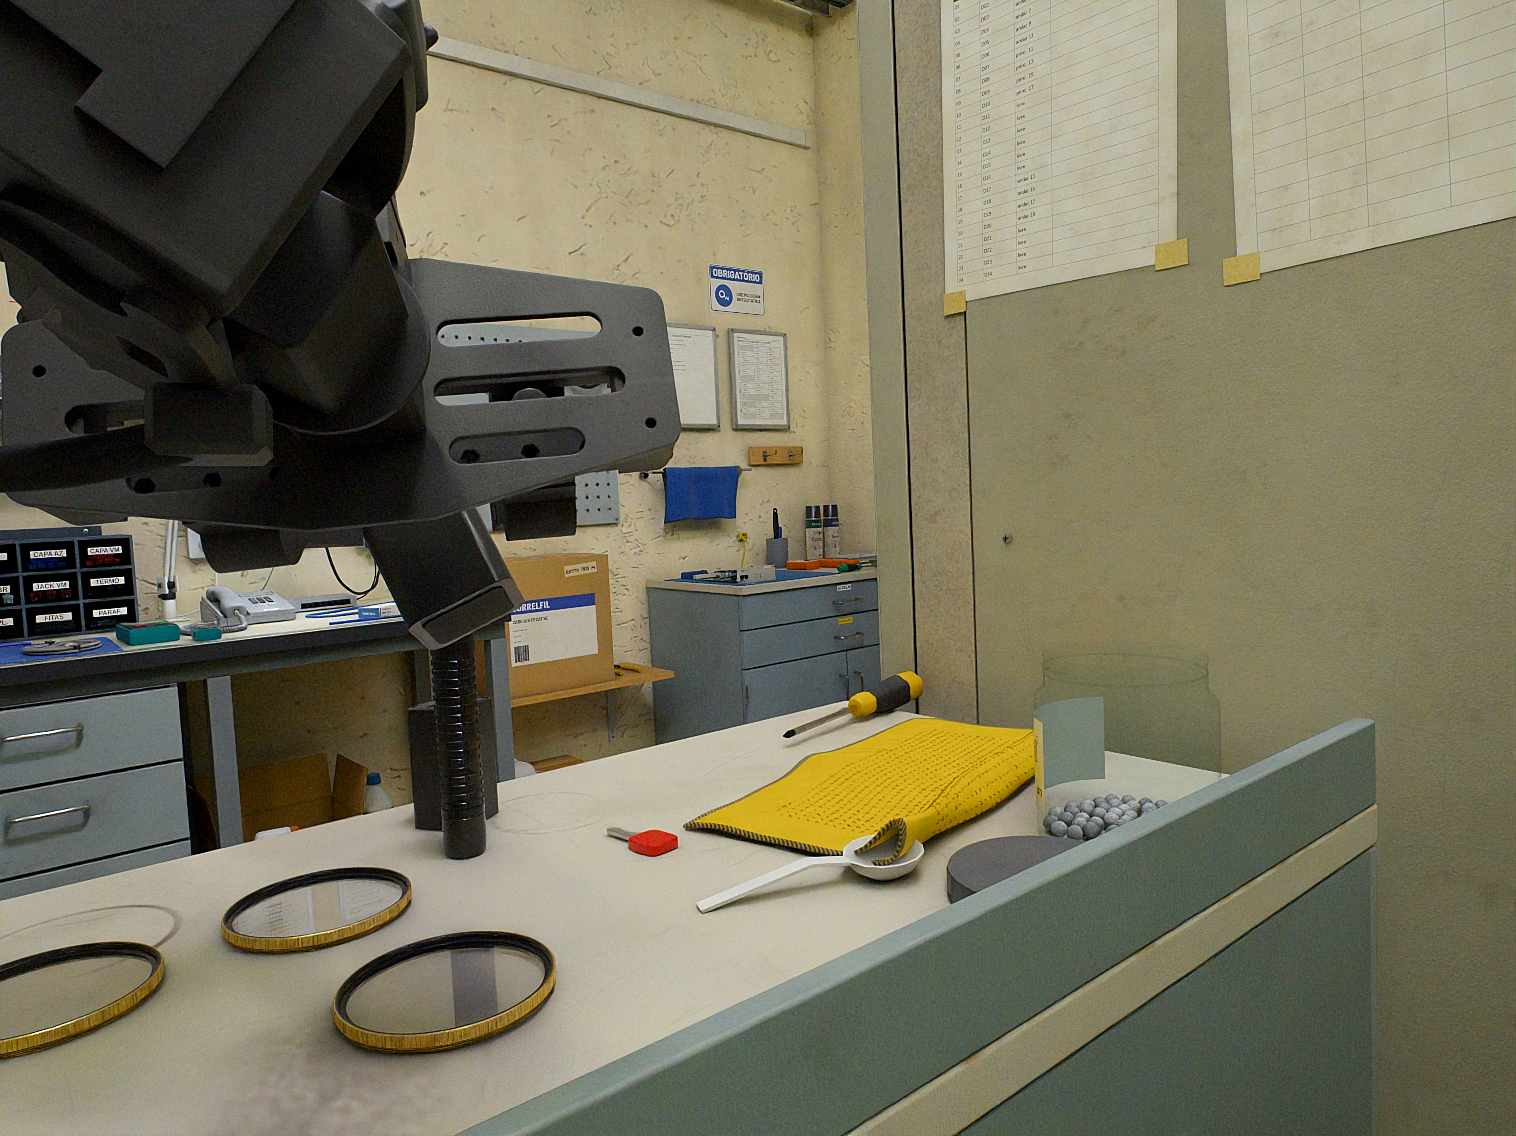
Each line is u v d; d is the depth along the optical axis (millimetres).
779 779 670
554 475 238
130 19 113
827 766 686
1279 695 668
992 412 832
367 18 131
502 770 2249
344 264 169
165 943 462
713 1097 270
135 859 1779
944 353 869
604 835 582
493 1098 330
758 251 3402
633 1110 253
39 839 1689
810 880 502
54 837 1702
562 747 2960
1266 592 669
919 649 918
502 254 2807
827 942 432
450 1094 333
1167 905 425
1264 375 660
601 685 2743
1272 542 664
